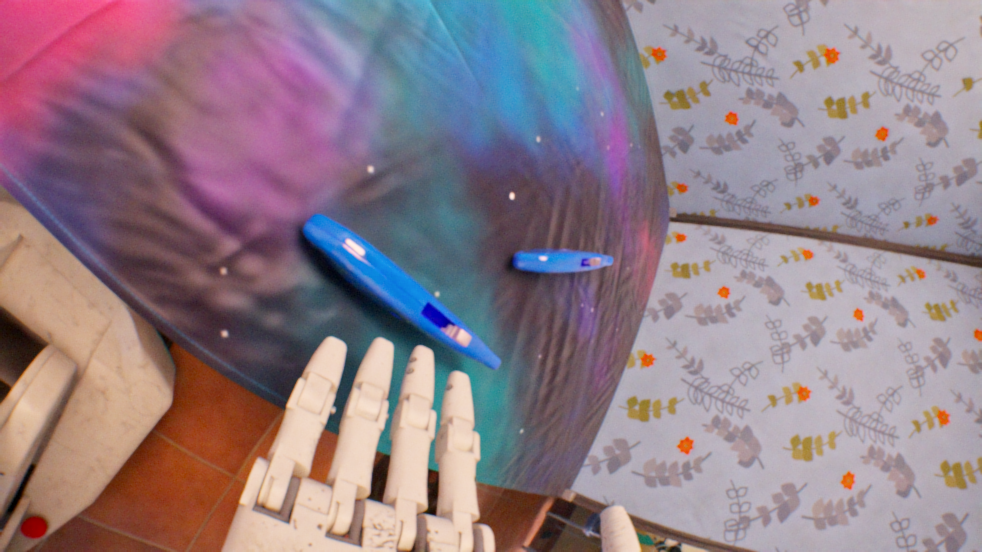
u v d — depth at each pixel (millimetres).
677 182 733
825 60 305
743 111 495
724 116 530
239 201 122
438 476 1403
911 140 261
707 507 397
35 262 193
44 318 207
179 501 547
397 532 76
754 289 596
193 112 96
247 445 758
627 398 605
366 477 88
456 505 95
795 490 324
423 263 214
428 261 217
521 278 301
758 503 351
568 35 318
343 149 160
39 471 143
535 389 353
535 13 267
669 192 771
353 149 164
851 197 439
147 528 439
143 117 78
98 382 251
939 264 312
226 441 704
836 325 439
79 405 219
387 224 189
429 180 208
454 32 200
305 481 74
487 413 290
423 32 181
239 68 107
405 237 200
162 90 81
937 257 317
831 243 532
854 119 334
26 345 122
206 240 112
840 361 398
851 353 390
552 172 320
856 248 483
